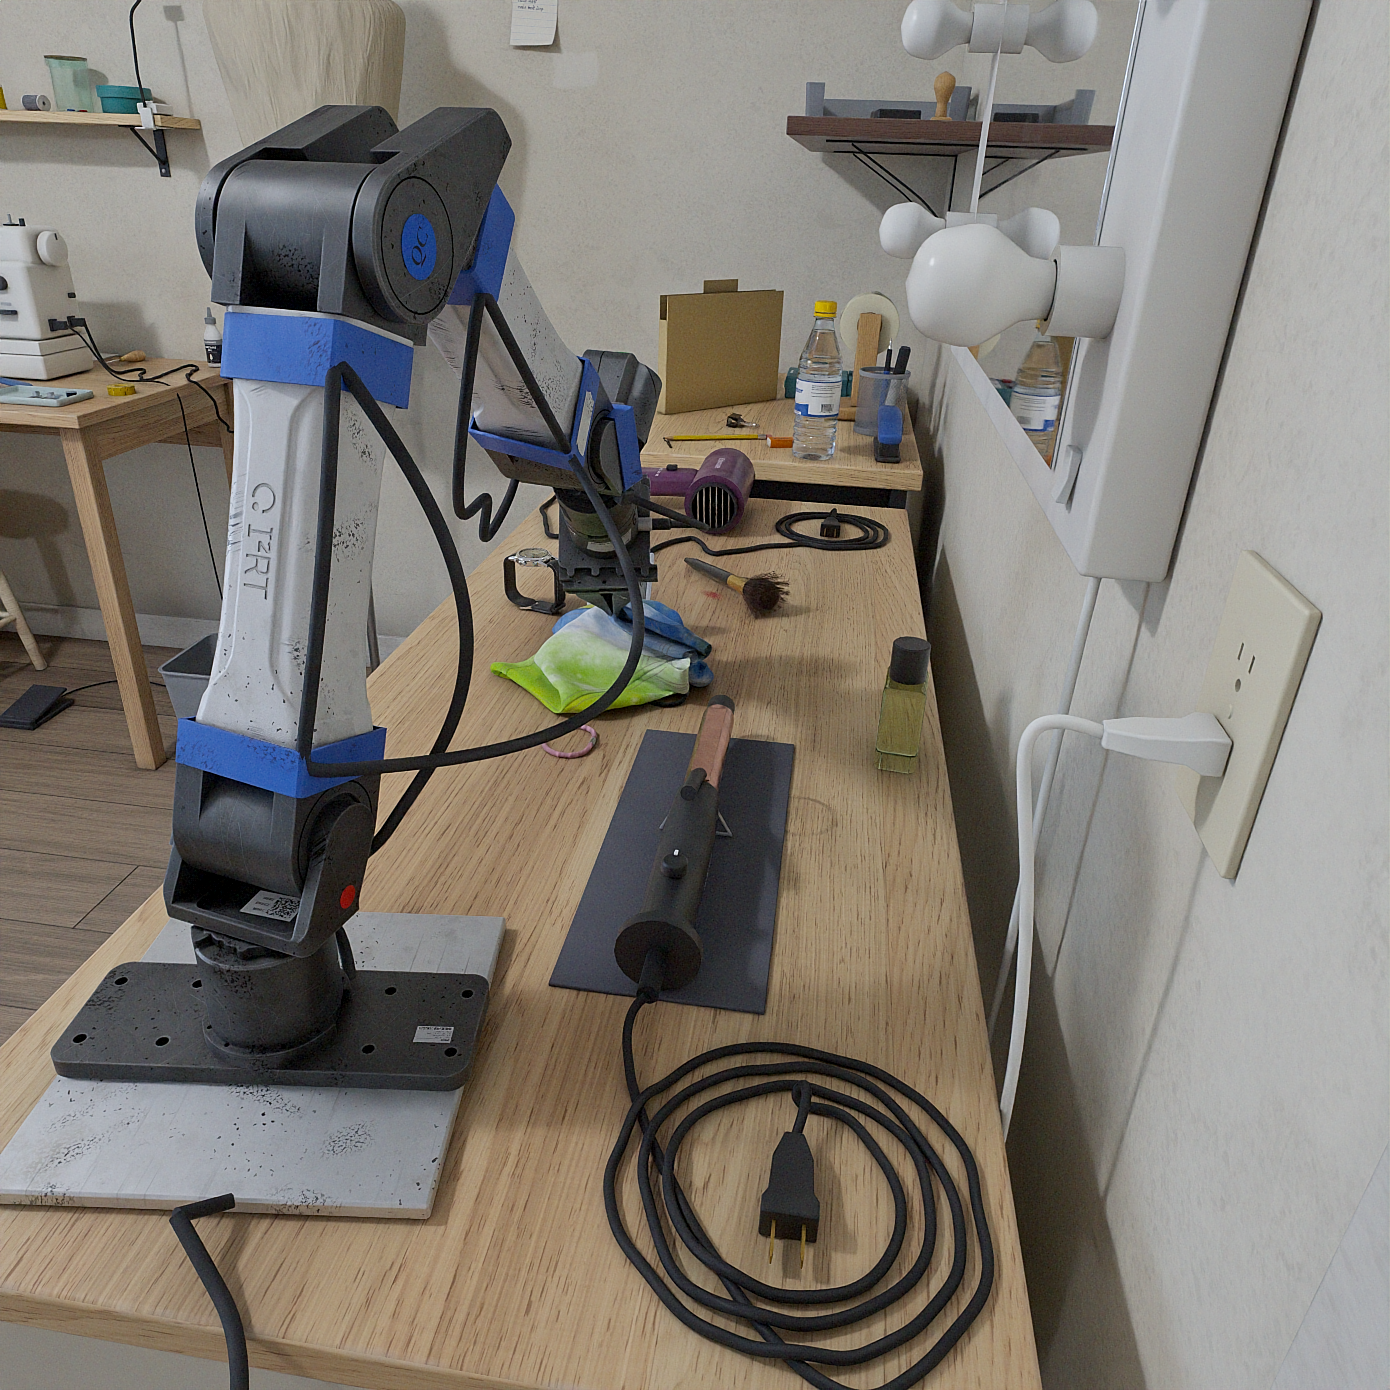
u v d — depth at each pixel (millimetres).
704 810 659
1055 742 588
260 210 425
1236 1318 370
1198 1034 428
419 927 598
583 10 1980
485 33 2021
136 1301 406
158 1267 419
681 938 549
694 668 874
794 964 595
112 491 2579
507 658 955
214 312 2343
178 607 2698
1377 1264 260
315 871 461
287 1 1684
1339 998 323
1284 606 374
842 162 2026
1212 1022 415
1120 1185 503
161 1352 430
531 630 1015
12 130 2234
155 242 2294
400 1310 407
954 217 1112
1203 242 448
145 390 2047
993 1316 413
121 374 2189
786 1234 438
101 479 1941
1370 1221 265
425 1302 410
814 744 829
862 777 785
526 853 683
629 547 834
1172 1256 432
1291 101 425
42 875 1858
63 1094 483
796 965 594
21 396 1947
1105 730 420
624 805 733
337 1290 413
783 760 798
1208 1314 393
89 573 2693
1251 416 435
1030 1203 665
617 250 2158
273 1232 435
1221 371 474
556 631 968
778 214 2083
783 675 943
